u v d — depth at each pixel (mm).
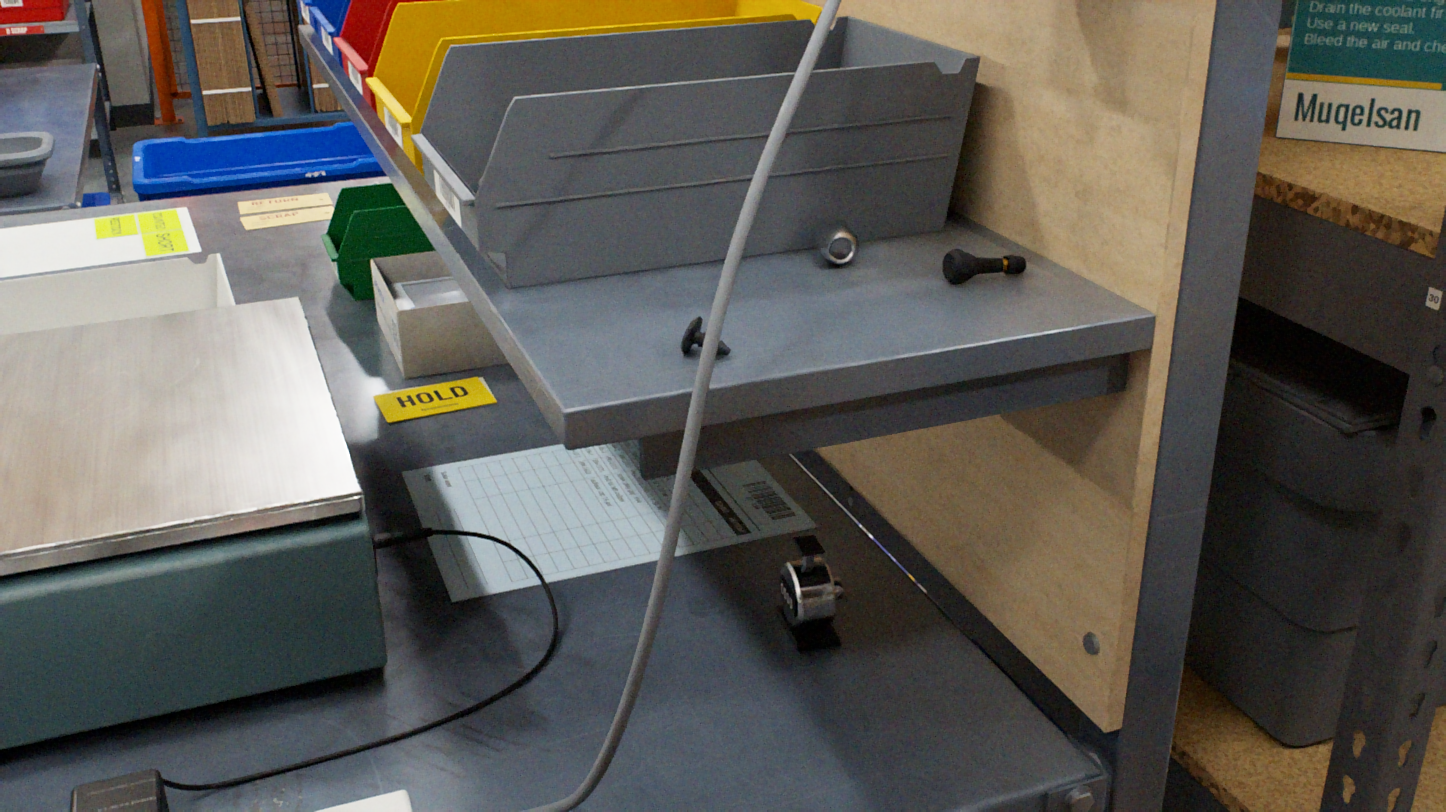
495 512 1075
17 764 804
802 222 789
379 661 855
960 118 798
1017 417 836
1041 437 815
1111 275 725
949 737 816
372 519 1069
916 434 966
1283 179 882
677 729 826
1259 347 1024
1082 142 730
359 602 834
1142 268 700
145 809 668
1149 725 814
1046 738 815
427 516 1071
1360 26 932
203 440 883
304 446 873
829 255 758
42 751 815
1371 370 982
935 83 783
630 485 1114
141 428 901
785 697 854
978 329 677
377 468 1149
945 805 762
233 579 799
